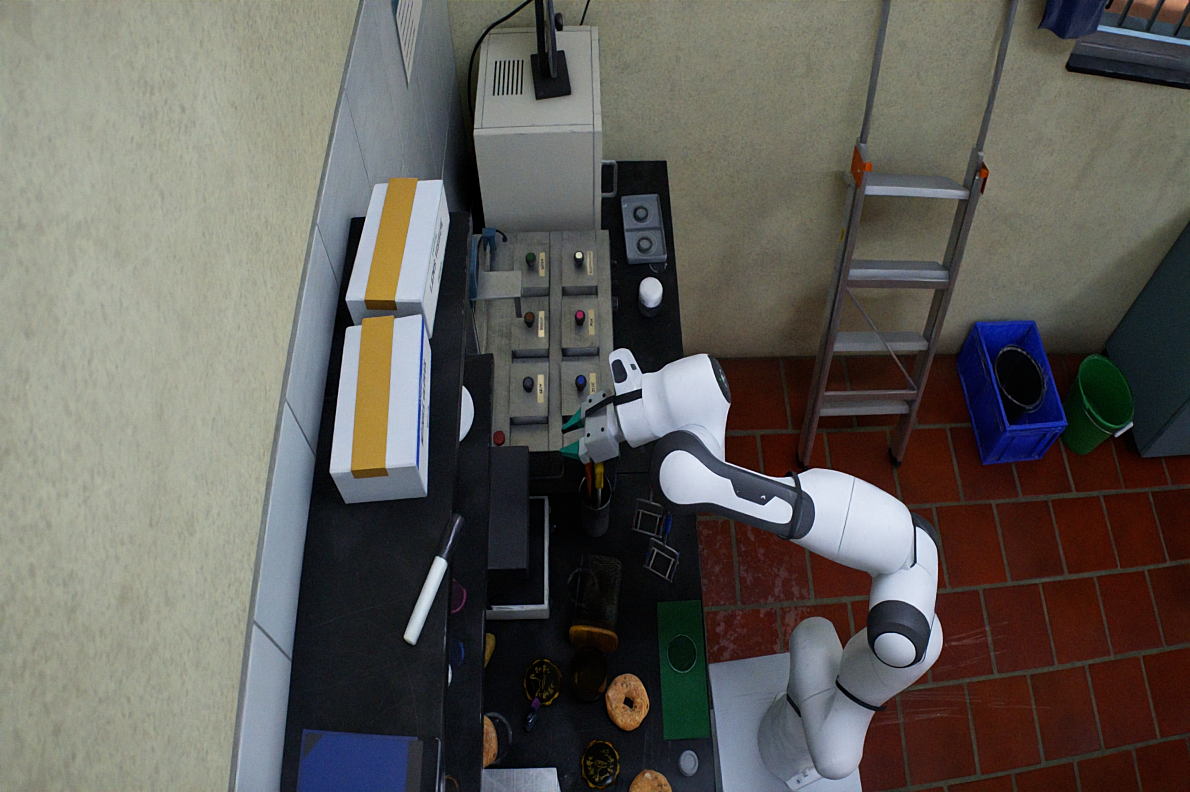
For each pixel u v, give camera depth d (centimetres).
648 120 210.5
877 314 278.2
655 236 206.4
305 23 85.4
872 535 110.6
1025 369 278.5
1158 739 233.7
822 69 198.3
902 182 212.2
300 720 75.8
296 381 82.7
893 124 212.2
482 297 136.7
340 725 75.8
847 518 111.6
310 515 85.2
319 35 90.5
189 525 58.8
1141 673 243.6
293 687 77.1
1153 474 277.2
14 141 37.2
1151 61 194.1
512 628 162.5
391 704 76.9
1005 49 184.3
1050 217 240.0
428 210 95.4
